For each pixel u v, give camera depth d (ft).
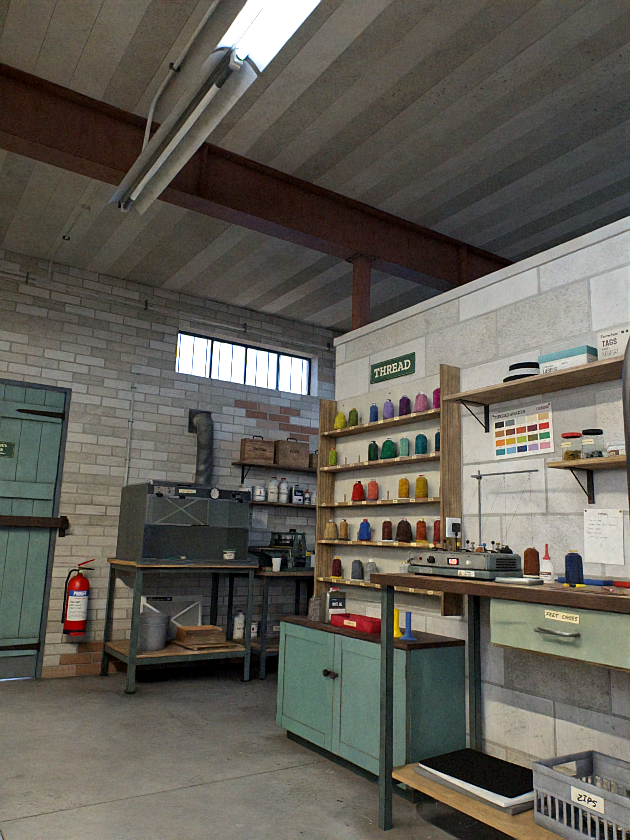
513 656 8.313
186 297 17.811
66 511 15.290
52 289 15.851
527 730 7.997
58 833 7.083
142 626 14.172
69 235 14.356
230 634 16.841
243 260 15.481
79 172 10.050
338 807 8.028
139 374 16.701
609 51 8.622
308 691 10.141
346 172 11.646
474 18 8.145
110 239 14.618
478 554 7.171
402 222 13.320
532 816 6.452
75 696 13.023
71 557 15.211
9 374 15.025
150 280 16.885
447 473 9.272
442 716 8.586
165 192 10.551
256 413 18.517
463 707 8.811
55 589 14.924
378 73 9.160
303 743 10.348
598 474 7.650
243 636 16.789
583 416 7.923
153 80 9.464
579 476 7.858
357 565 10.797
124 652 13.953
